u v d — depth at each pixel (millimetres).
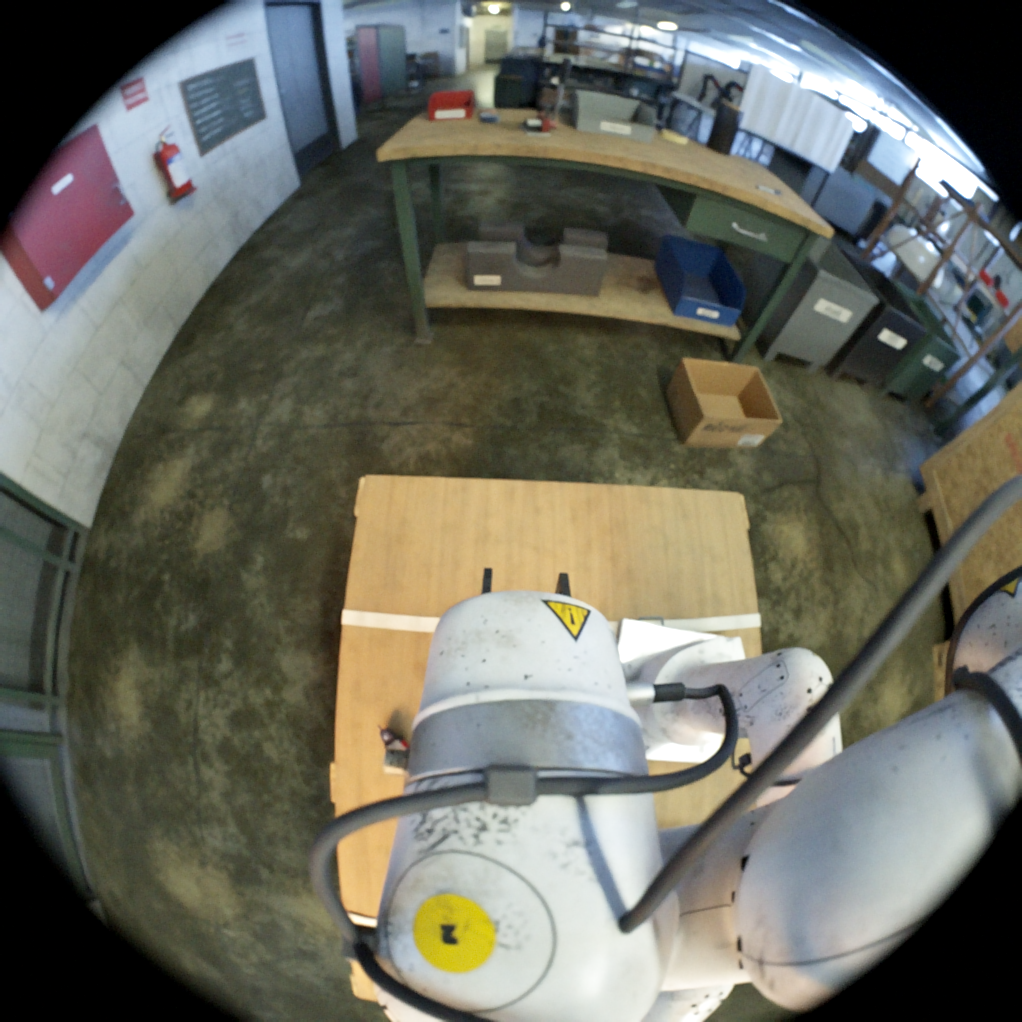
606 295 1502
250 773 885
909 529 1343
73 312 814
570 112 3902
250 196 1872
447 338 1576
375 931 55
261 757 914
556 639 129
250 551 1178
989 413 839
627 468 1365
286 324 1615
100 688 882
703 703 324
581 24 7245
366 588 528
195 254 1569
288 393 1442
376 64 3052
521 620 135
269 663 1041
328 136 2678
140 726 866
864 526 1332
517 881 56
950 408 1844
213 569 1141
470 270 1367
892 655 1097
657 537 577
